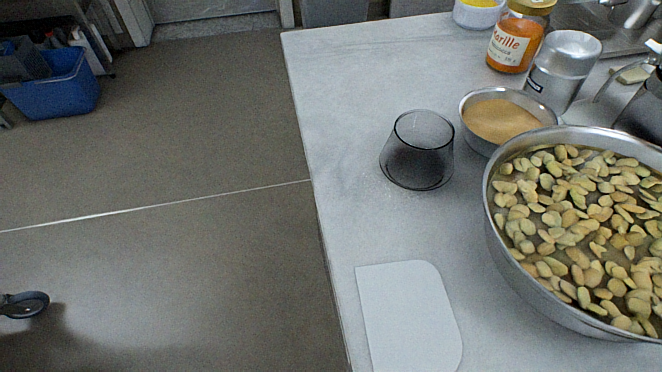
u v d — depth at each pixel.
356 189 0.463
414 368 0.329
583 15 0.649
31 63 1.808
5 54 1.724
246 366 1.165
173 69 2.225
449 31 0.699
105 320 1.269
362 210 0.442
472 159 0.490
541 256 0.311
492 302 0.368
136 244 1.458
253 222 1.510
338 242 0.415
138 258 1.418
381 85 0.598
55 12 1.845
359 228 0.427
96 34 2.137
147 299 1.313
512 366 0.331
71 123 1.932
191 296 1.316
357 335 0.351
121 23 2.283
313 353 1.185
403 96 0.578
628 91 0.573
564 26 0.616
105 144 1.824
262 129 1.866
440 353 0.337
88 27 1.939
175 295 1.320
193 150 1.783
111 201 1.597
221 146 1.795
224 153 1.765
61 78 1.774
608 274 0.296
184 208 1.564
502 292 0.374
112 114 1.970
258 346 1.203
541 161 0.376
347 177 0.476
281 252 1.419
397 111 0.556
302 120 0.548
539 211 0.334
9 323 1.271
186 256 1.418
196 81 2.141
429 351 0.338
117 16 2.248
